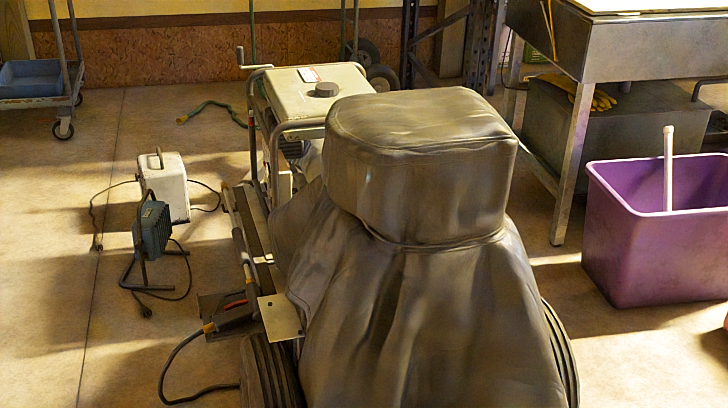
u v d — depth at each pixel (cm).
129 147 354.3
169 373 223.3
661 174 268.8
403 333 155.0
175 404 210.0
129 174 331.0
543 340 163.5
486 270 160.1
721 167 271.3
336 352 152.1
